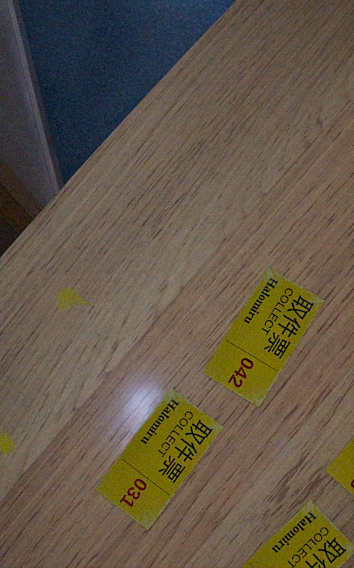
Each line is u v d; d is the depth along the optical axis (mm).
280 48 686
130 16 1497
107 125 1474
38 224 669
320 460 649
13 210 1075
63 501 645
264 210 670
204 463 649
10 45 1318
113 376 656
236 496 646
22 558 640
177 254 666
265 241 668
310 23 688
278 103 680
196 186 672
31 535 642
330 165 675
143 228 668
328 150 676
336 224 669
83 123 1474
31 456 648
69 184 672
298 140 677
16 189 1073
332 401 654
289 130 678
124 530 643
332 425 652
